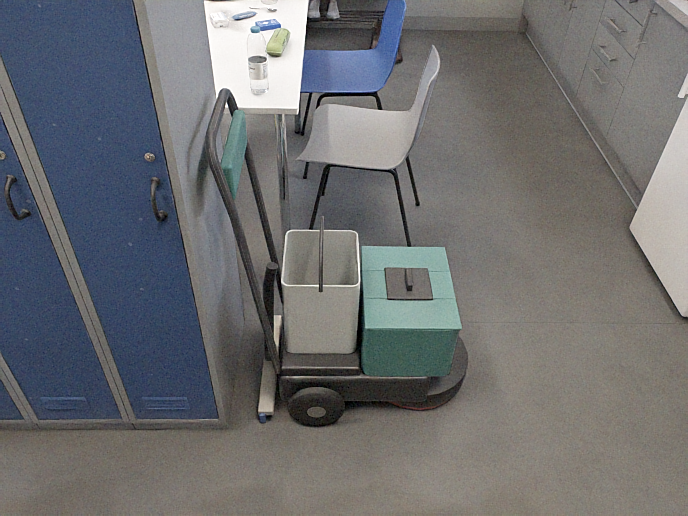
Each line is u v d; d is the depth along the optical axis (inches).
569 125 136.84
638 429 77.04
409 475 71.39
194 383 68.29
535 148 128.83
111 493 68.80
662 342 88.27
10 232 53.06
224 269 71.37
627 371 84.04
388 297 69.74
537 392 80.92
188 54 52.31
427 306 69.29
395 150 93.00
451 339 68.11
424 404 76.73
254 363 83.30
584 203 114.08
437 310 68.85
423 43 170.68
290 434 75.09
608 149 124.94
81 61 42.69
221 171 53.54
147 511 67.33
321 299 66.45
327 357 72.55
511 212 111.32
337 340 71.19
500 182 118.69
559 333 89.03
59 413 71.81
